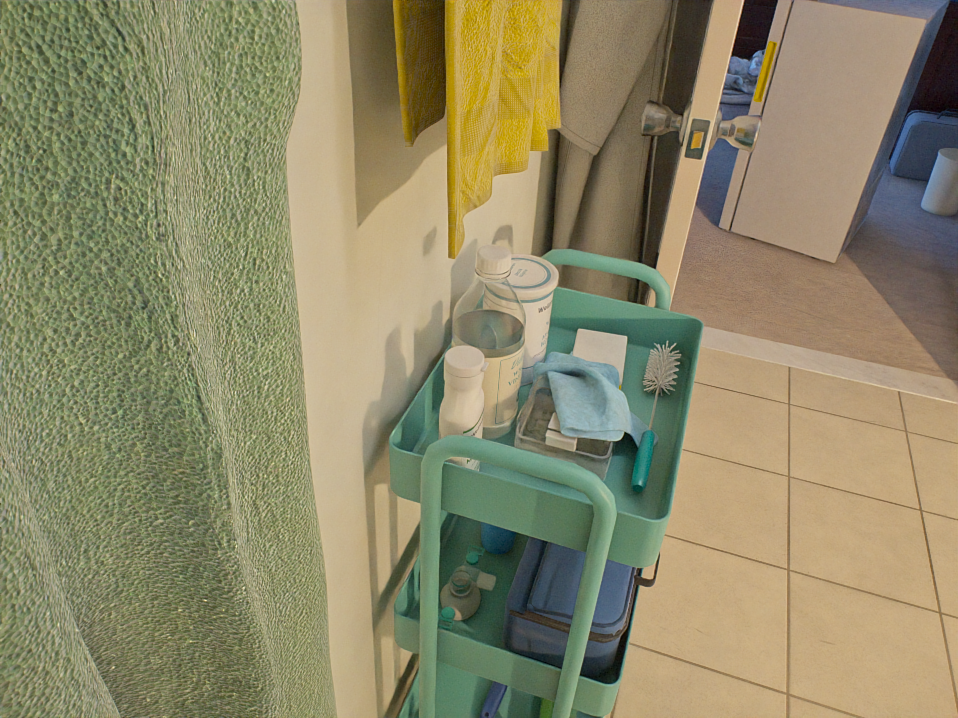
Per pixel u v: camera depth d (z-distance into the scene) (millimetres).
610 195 1387
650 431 893
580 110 1256
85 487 315
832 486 1854
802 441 1984
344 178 618
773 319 2467
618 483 860
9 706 256
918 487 1866
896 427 2050
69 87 233
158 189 259
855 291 2642
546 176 1398
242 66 291
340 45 562
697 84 1012
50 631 258
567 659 856
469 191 673
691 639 1490
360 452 802
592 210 1441
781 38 2539
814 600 1579
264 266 336
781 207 2790
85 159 245
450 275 964
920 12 2360
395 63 660
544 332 964
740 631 1510
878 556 1683
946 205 3167
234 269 327
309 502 433
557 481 703
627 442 917
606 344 1030
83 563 333
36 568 245
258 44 291
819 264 2791
